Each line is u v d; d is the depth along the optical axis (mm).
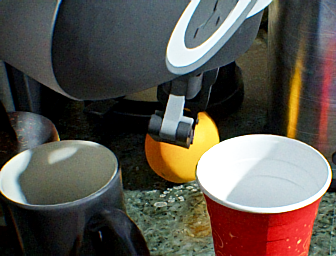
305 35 454
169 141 381
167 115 357
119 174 383
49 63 157
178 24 162
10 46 161
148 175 550
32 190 420
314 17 445
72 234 366
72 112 660
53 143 416
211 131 512
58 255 372
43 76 166
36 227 361
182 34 169
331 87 466
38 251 372
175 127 356
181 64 185
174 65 181
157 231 481
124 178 547
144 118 602
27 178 413
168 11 154
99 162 418
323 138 490
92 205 363
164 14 154
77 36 150
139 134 615
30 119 487
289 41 470
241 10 201
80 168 427
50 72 161
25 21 150
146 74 173
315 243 463
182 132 356
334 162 495
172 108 358
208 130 509
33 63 162
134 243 356
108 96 183
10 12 150
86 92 174
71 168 427
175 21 157
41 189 425
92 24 148
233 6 192
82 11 145
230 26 201
